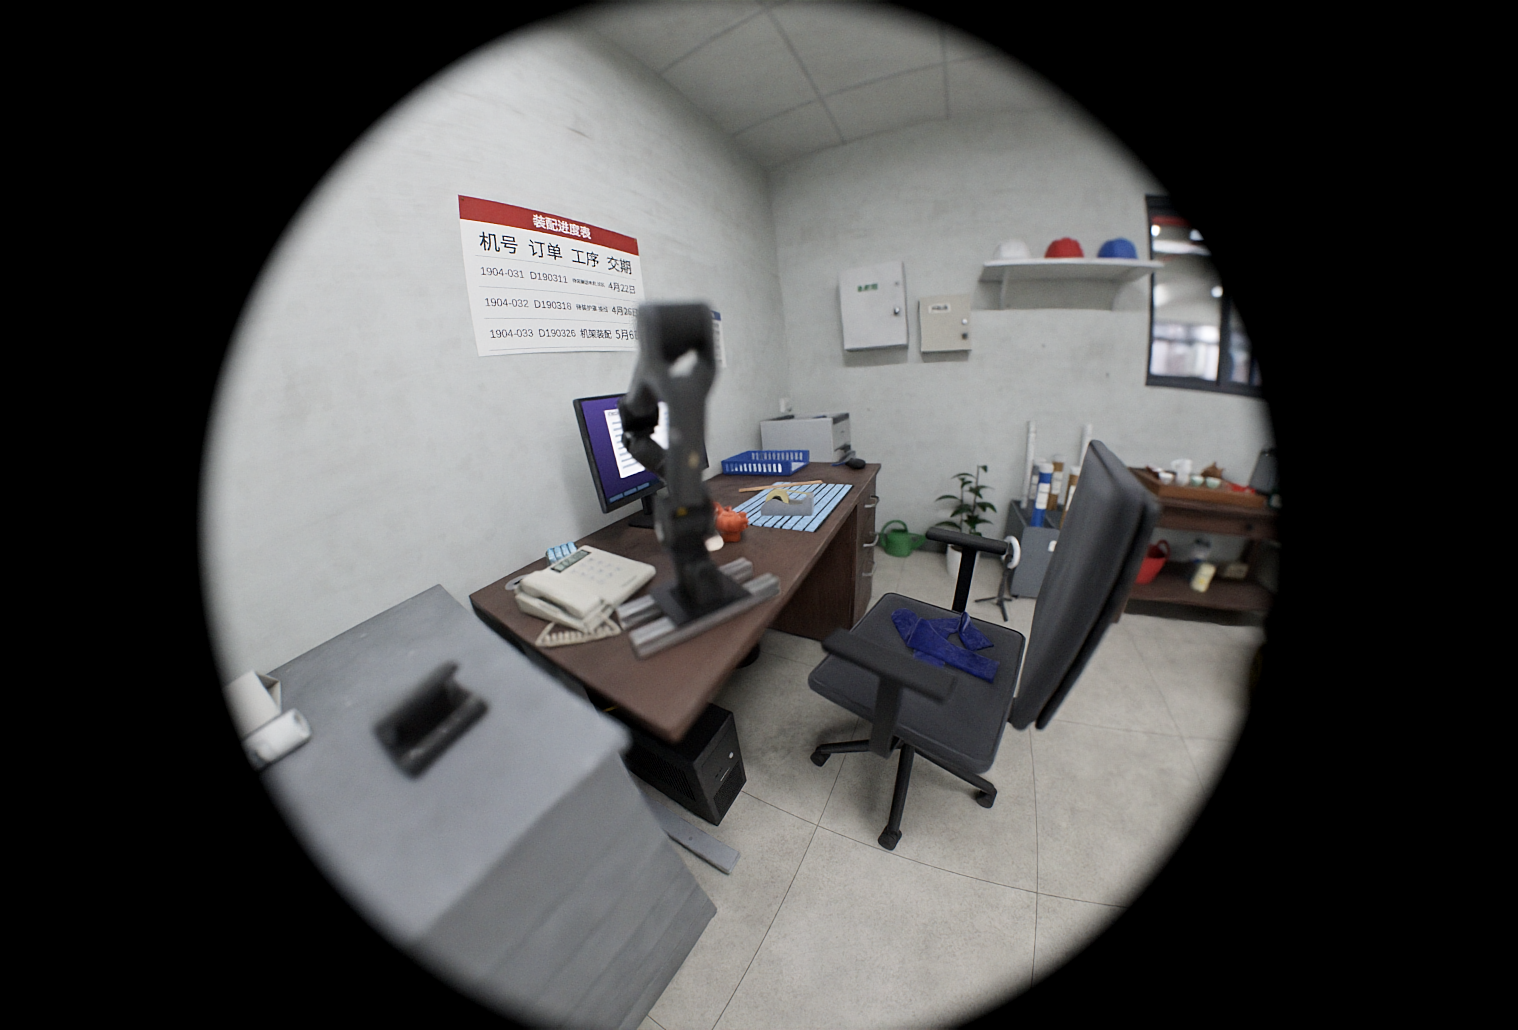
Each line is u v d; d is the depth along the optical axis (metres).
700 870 0.696
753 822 0.813
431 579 0.642
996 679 0.641
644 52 0.747
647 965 0.352
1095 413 1.348
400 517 0.577
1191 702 0.710
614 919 0.297
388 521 0.556
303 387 0.382
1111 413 1.299
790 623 1.537
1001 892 0.507
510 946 0.181
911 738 0.582
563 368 0.880
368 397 0.490
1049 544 1.355
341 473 0.467
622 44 0.690
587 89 0.677
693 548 0.527
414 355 0.552
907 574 1.929
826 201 1.625
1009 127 0.985
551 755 0.272
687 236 1.214
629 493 0.906
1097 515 0.332
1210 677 0.747
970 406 1.707
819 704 1.187
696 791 0.743
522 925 0.196
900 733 0.599
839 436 1.702
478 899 0.169
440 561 0.659
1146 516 0.267
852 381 2.008
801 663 1.401
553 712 0.322
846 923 0.539
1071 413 1.421
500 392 0.739
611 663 0.477
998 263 1.160
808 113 1.178
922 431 1.903
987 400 1.645
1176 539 1.255
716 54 0.801
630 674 0.453
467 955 0.147
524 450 0.819
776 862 0.701
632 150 0.892
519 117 0.560
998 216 1.234
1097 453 0.434
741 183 1.476
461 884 0.155
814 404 2.191
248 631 0.321
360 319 0.443
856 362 1.950
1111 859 0.459
